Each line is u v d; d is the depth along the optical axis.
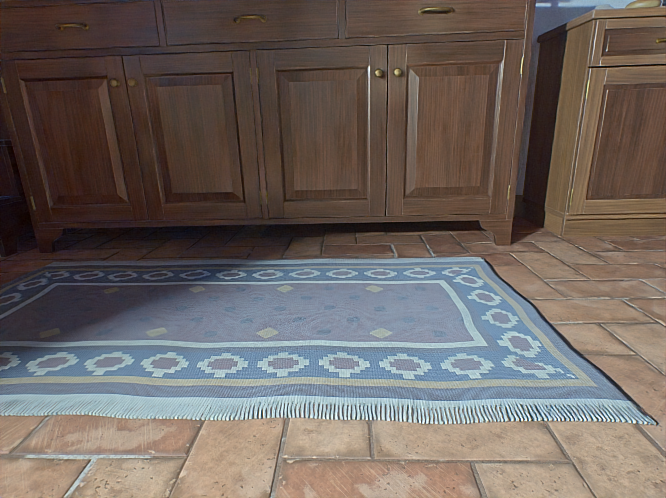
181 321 0.993
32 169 1.530
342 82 1.393
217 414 0.665
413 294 1.108
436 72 1.374
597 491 0.514
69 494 0.534
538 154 1.782
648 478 0.530
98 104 1.450
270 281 1.232
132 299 1.133
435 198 1.499
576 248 1.477
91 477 0.558
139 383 0.753
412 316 0.982
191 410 0.683
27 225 1.695
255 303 1.082
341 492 0.524
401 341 0.868
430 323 0.945
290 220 1.544
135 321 1.001
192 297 1.134
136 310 1.062
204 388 0.733
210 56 1.385
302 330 0.929
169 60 1.395
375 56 1.363
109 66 1.409
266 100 1.420
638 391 0.697
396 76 1.360
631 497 0.504
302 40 1.357
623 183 1.509
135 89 1.428
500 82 1.373
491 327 0.916
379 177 1.483
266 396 0.705
